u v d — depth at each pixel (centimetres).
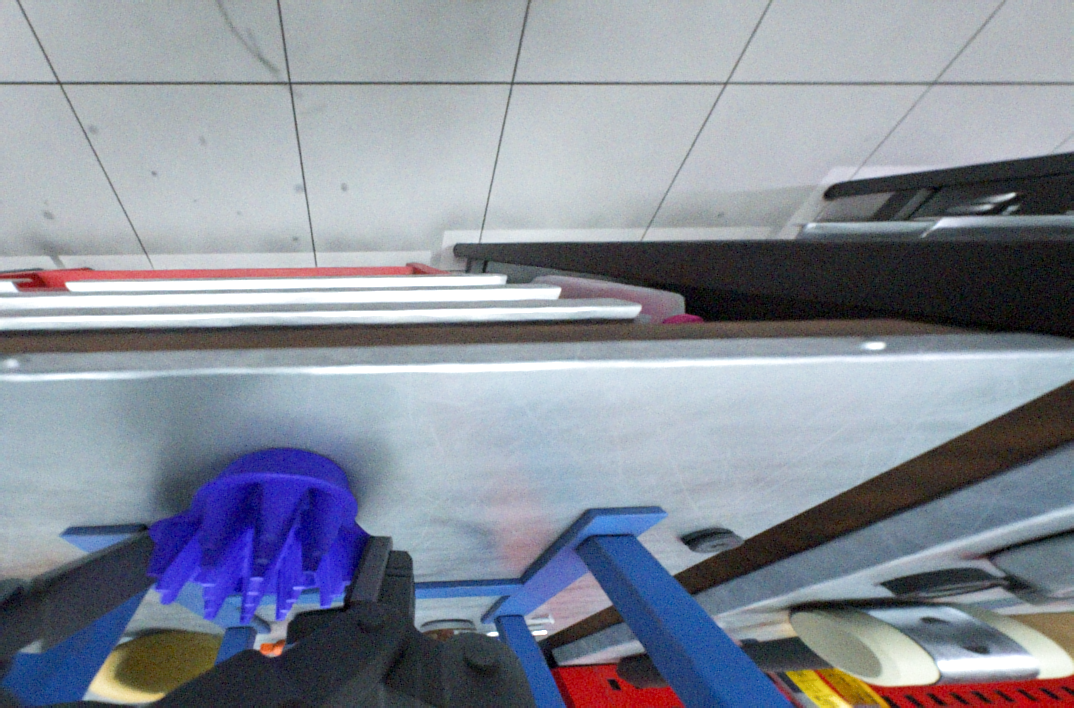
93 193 69.1
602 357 7.1
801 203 75.6
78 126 61.4
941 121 65.6
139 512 10.9
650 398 7.8
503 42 55.7
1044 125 66.7
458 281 27.9
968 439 10.9
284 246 78.2
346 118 61.9
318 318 14.3
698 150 67.6
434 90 59.6
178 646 23.5
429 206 73.2
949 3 54.4
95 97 58.7
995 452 10.4
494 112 62.1
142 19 52.4
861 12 54.7
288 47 55.2
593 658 32.7
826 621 15.8
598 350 7.5
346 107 60.8
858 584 14.5
